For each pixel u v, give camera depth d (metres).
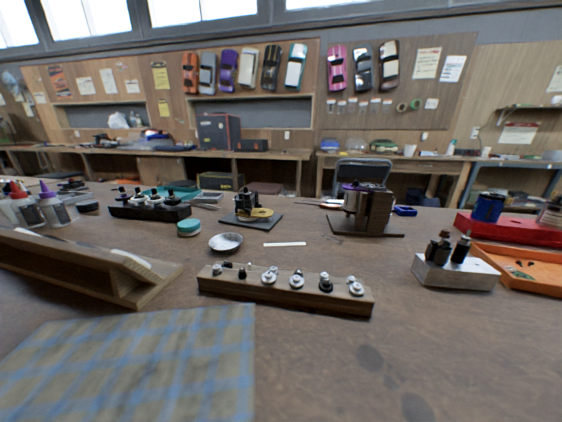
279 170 2.590
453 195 1.874
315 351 0.155
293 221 0.393
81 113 3.111
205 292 0.212
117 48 2.581
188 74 2.294
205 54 2.208
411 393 0.129
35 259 0.248
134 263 0.179
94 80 2.699
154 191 0.389
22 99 3.273
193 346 0.156
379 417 0.118
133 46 2.526
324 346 0.158
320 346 0.158
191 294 0.209
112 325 0.172
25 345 0.154
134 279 0.203
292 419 0.117
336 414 0.119
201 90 2.343
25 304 0.194
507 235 0.319
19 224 0.366
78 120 3.174
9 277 0.230
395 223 0.389
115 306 0.193
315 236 0.335
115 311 0.188
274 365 0.145
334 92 2.237
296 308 0.194
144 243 0.307
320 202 0.510
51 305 0.193
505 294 0.213
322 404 0.124
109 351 0.151
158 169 2.377
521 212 2.276
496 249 0.283
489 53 1.850
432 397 0.127
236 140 2.049
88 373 0.136
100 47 2.626
